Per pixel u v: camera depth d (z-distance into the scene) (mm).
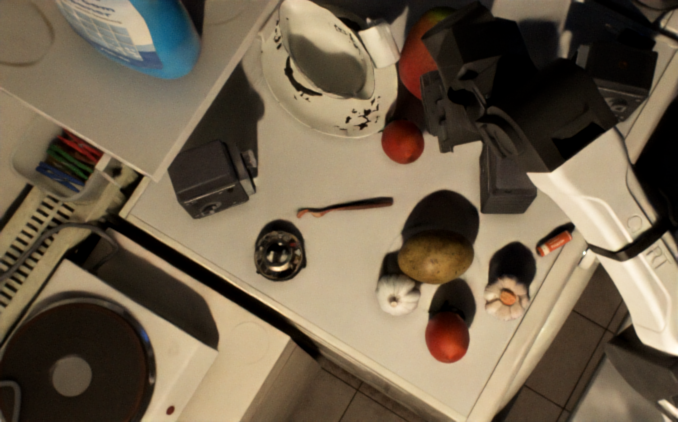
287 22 1149
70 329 1060
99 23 630
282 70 1203
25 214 1123
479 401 1098
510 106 654
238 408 1106
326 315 1131
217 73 711
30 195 1129
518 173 1026
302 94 1194
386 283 1096
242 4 724
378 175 1172
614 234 665
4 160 1077
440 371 1108
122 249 1162
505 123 660
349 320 1128
